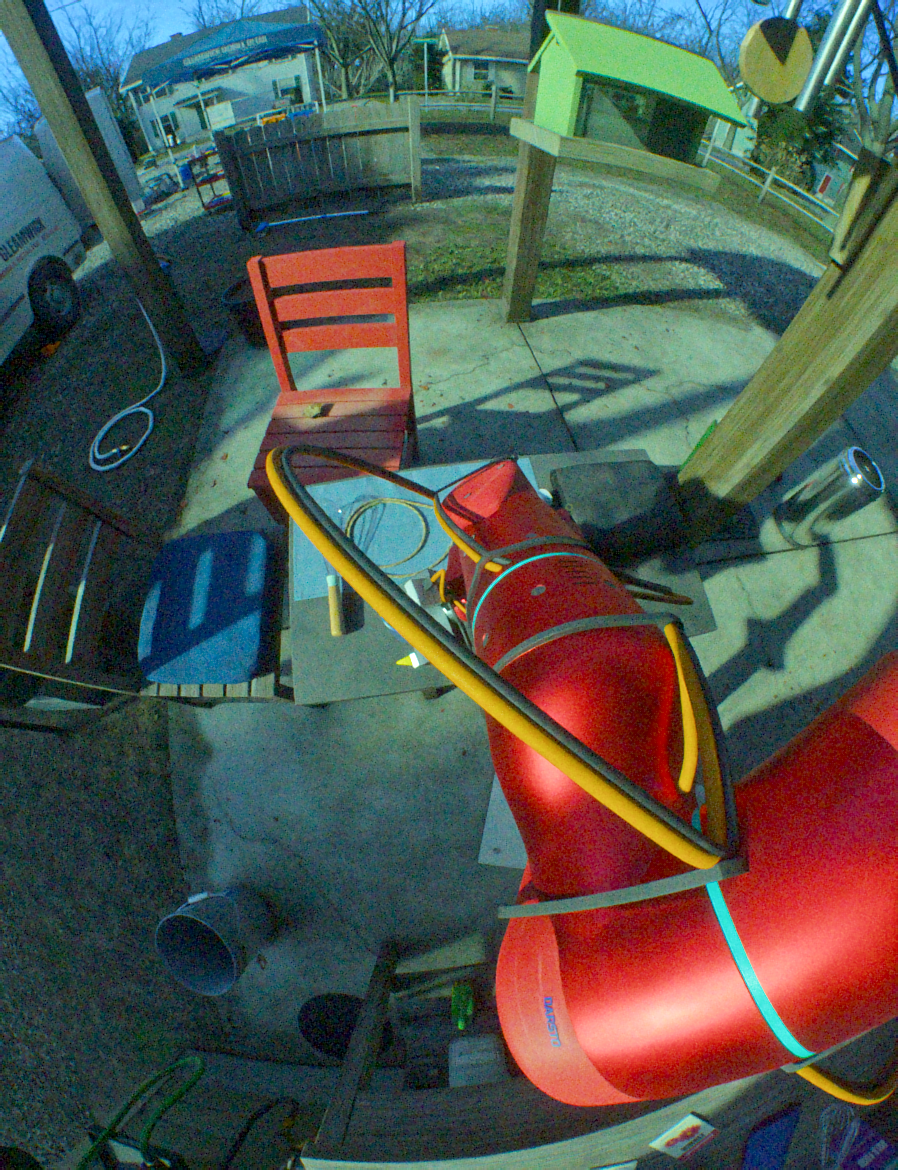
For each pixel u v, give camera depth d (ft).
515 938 0.357
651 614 0.513
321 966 3.078
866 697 0.240
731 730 3.996
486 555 0.794
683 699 0.436
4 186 3.005
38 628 1.902
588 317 6.685
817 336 1.329
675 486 3.045
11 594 1.704
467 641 1.667
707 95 0.560
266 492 3.614
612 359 6.189
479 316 6.551
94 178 2.215
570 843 0.382
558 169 12.228
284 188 8.153
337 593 2.450
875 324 0.965
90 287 8.824
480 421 5.520
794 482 5.368
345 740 3.997
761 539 4.928
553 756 0.270
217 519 4.934
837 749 0.231
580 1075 0.197
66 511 2.193
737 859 0.231
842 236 0.840
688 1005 0.181
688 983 0.193
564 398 5.747
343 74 50.262
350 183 8.469
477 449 5.327
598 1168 0.555
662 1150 0.557
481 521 1.070
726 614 4.514
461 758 3.950
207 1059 2.274
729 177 20.073
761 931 0.181
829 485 3.884
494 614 0.700
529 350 6.178
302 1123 1.583
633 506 2.635
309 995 2.923
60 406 6.163
